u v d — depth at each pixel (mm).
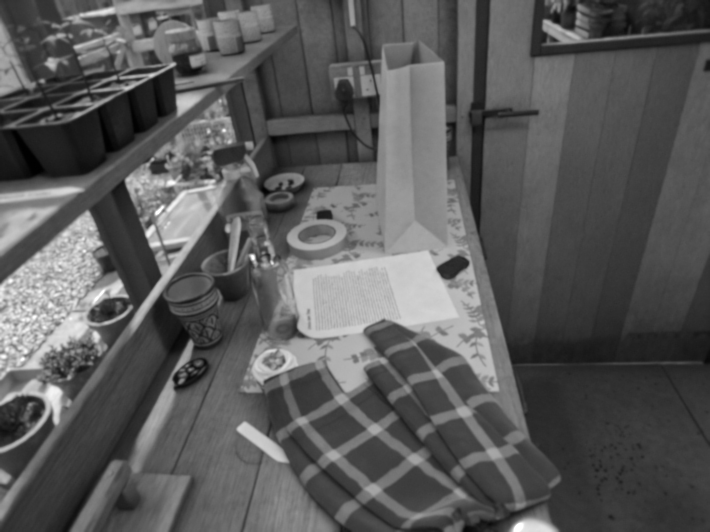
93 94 485
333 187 1284
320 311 845
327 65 1312
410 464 572
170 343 802
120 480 530
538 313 1691
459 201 1147
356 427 628
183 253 873
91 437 599
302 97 1367
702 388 1666
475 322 780
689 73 1216
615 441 1533
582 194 1426
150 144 503
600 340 1735
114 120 458
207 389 722
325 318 827
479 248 967
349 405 658
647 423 1575
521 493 515
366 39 1267
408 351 704
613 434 1554
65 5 11434
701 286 1570
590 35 3026
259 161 1311
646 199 1417
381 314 820
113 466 539
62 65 639
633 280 1580
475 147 1374
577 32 3209
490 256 1575
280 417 634
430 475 559
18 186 417
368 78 1254
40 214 360
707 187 1380
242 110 1374
